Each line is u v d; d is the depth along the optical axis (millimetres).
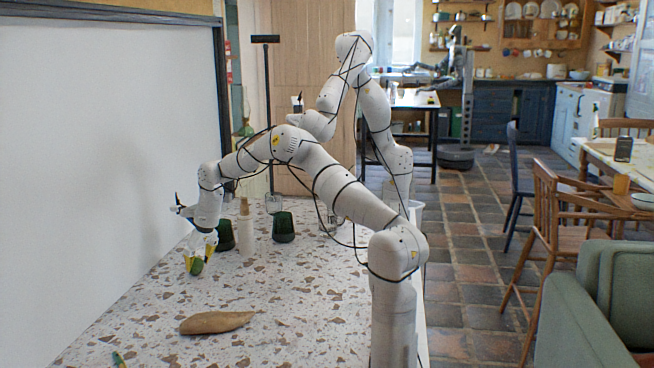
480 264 3276
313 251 1737
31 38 1060
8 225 1011
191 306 1387
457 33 5307
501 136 6774
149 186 1589
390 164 1689
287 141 1179
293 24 4272
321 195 1098
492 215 4166
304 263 1646
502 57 7030
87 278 1279
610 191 2344
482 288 2964
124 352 1186
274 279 1539
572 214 2088
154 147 1615
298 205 2213
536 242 3616
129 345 1213
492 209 4310
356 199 1047
